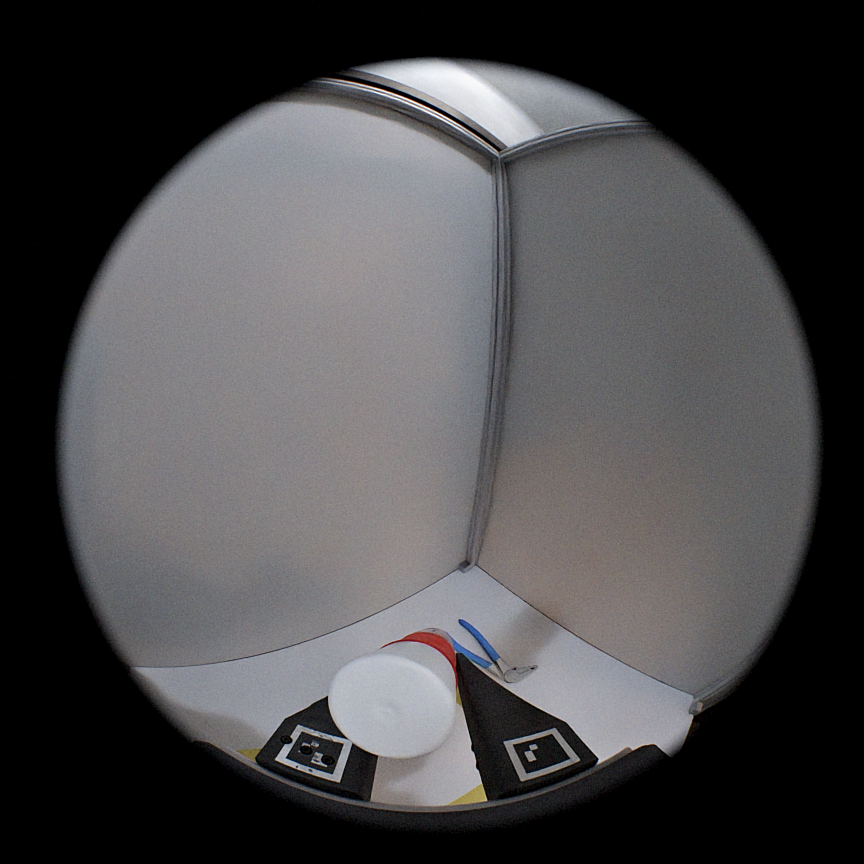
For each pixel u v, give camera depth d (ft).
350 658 0.769
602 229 0.464
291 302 0.467
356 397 0.693
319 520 0.723
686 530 0.466
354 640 0.873
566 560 0.918
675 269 0.324
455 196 0.601
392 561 1.016
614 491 0.715
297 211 0.343
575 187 0.433
